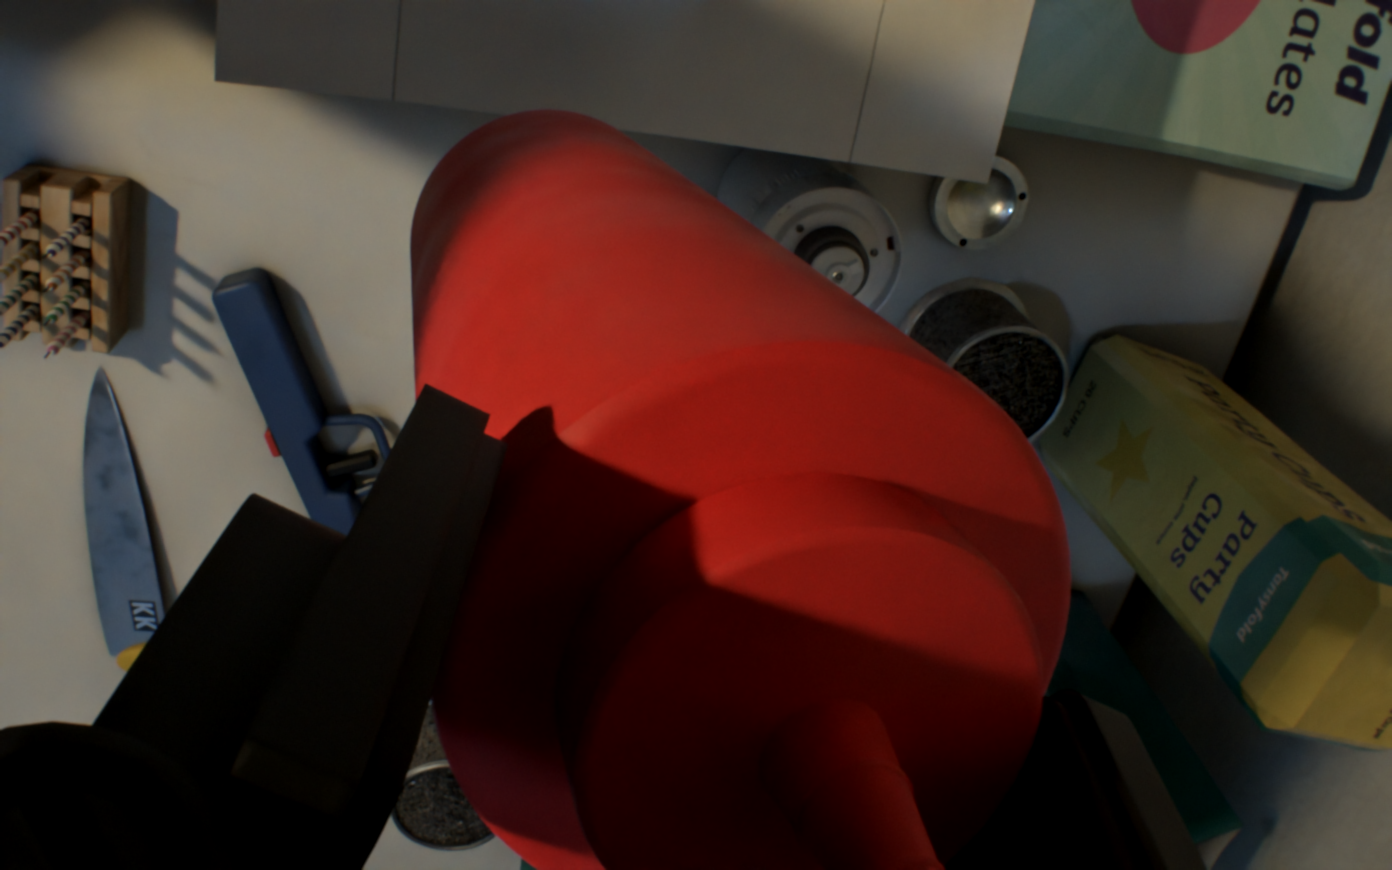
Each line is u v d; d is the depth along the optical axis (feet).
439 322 0.436
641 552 0.264
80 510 1.930
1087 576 2.279
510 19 1.268
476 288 0.413
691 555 0.250
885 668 0.261
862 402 0.274
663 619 0.242
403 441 0.228
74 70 1.604
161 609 2.001
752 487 0.267
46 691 2.094
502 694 0.280
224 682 0.185
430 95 1.295
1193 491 1.643
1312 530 1.420
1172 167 1.898
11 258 1.560
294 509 1.983
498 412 0.302
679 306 0.300
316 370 1.872
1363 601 1.321
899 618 0.257
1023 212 1.867
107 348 1.706
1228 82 1.704
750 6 1.294
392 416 1.927
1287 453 1.713
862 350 0.274
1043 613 0.312
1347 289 1.917
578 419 0.264
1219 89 1.707
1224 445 1.629
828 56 1.332
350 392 1.898
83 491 1.915
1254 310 2.162
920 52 1.342
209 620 0.195
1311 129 1.756
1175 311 2.026
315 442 1.897
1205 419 1.697
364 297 1.826
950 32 1.336
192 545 1.990
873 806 0.232
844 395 0.272
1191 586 1.593
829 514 0.251
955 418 0.283
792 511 0.253
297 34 1.243
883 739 0.255
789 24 1.309
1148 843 0.244
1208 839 1.786
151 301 1.781
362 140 1.713
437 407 0.248
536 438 0.269
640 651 0.244
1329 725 1.397
